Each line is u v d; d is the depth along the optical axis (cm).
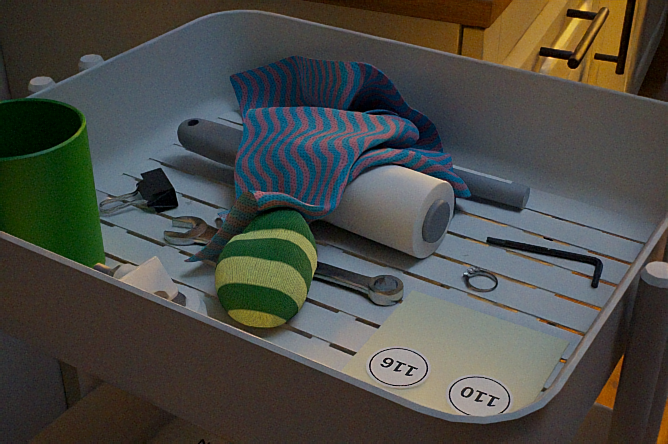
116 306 48.3
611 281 61.5
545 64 109.3
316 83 74.7
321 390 42.7
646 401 51.2
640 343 49.4
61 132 61.1
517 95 70.1
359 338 56.6
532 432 40.9
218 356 45.7
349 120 67.9
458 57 71.4
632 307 51.5
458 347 55.6
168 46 75.4
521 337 56.4
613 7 148.9
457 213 68.5
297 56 78.2
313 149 64.6
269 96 81.4
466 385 52.8
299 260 56.3
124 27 92.2
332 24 83.0
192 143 71.6
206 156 71.4
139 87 73.9
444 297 60.0
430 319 57.9
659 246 53.3
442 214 62.5
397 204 61.3
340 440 43.6
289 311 55.9
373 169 63.2
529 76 68.9
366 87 74.3
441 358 54.8
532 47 98.3
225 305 56.2
